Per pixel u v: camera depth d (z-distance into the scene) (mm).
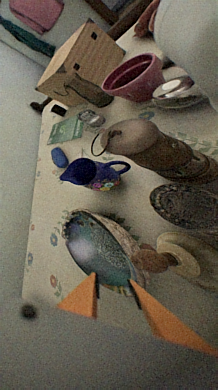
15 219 645
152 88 357
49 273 391
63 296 333
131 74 417
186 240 212
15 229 620
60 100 777
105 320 254
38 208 582
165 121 335
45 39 1968
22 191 750
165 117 340
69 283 337
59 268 376
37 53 2145
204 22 65
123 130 183
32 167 887
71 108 785
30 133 1085
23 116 1175
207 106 284
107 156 424
